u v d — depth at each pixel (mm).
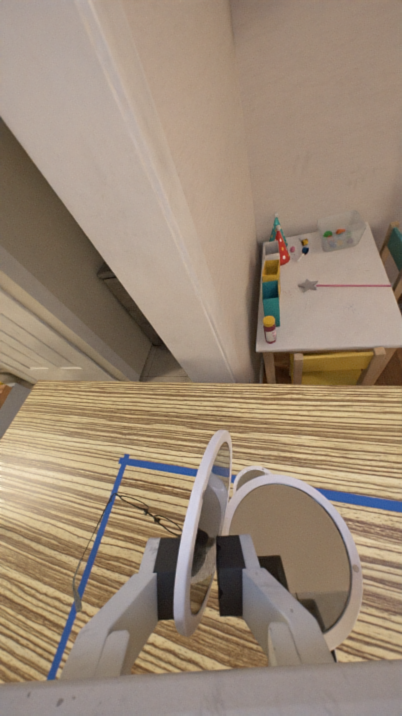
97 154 241
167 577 78
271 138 904
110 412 501
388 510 288
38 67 196
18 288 918
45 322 1098
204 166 435
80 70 193
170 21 311
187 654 272
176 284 372
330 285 910
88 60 188
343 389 383
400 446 319
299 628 60
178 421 441
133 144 229
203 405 444
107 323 1348
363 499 300
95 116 216
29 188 948
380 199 1013
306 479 331
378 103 788
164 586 78
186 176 354
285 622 63
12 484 475
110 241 325
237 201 737
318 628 60
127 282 386
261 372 1271
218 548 89
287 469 344
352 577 108
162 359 1662
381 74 737
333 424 359
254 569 78
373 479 309
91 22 175
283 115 847
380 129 838
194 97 392
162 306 422
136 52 219
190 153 371
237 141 752
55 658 305
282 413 391
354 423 351
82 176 261
